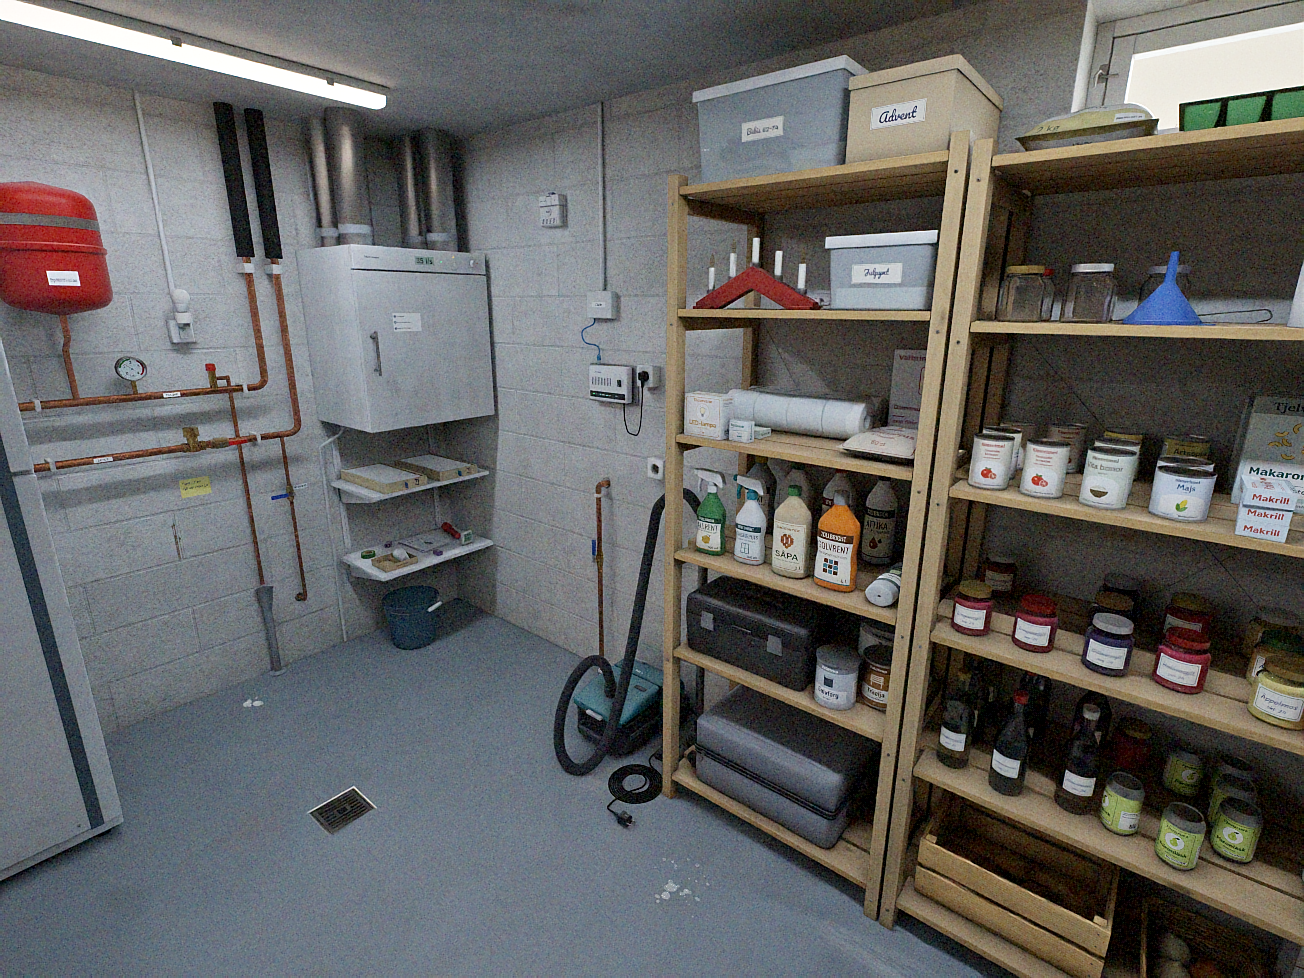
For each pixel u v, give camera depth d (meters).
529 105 2.317
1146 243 1.419
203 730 2.456
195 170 2.343
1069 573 1.643
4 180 1.982
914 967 1.587
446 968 1.580
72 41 1.765
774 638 1.762
